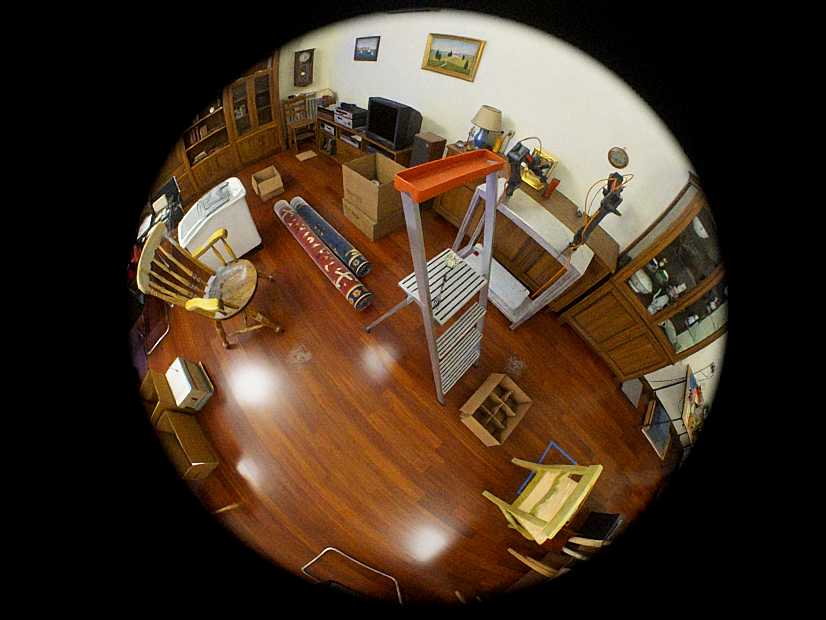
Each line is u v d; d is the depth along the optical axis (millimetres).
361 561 882
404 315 1847
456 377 1463
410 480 1276
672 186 875
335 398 1446
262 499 958
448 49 1273
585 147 1281
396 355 1679
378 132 1863
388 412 1475
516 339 1938
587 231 1136
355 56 1815
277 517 919
